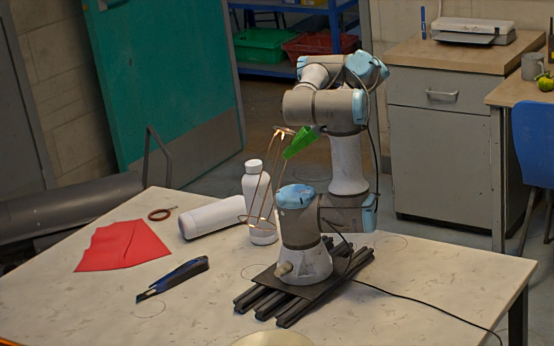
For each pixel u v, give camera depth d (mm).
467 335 1829
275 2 5370
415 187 3727
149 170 4131
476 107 3415
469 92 3401
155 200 2537
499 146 3160
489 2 3689
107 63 3795
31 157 3901
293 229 1944
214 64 4419
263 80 5823
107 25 3759
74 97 4054
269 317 1942
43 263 2250
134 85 3957
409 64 3464
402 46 3578
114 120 3892
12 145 3802
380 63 2092
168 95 4162
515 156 3544
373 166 4361
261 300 2006
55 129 3988
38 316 2024
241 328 1916
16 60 3737
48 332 1961
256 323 1929
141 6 3915
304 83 1917
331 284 1982
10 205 3196
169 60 4129
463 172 3576
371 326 1885
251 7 5411
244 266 2157
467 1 3736
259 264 2160
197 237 2312
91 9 3668
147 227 2380
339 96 1831
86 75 4095
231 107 4595
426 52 3479
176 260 2210
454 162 3576
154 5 3984
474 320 1876
